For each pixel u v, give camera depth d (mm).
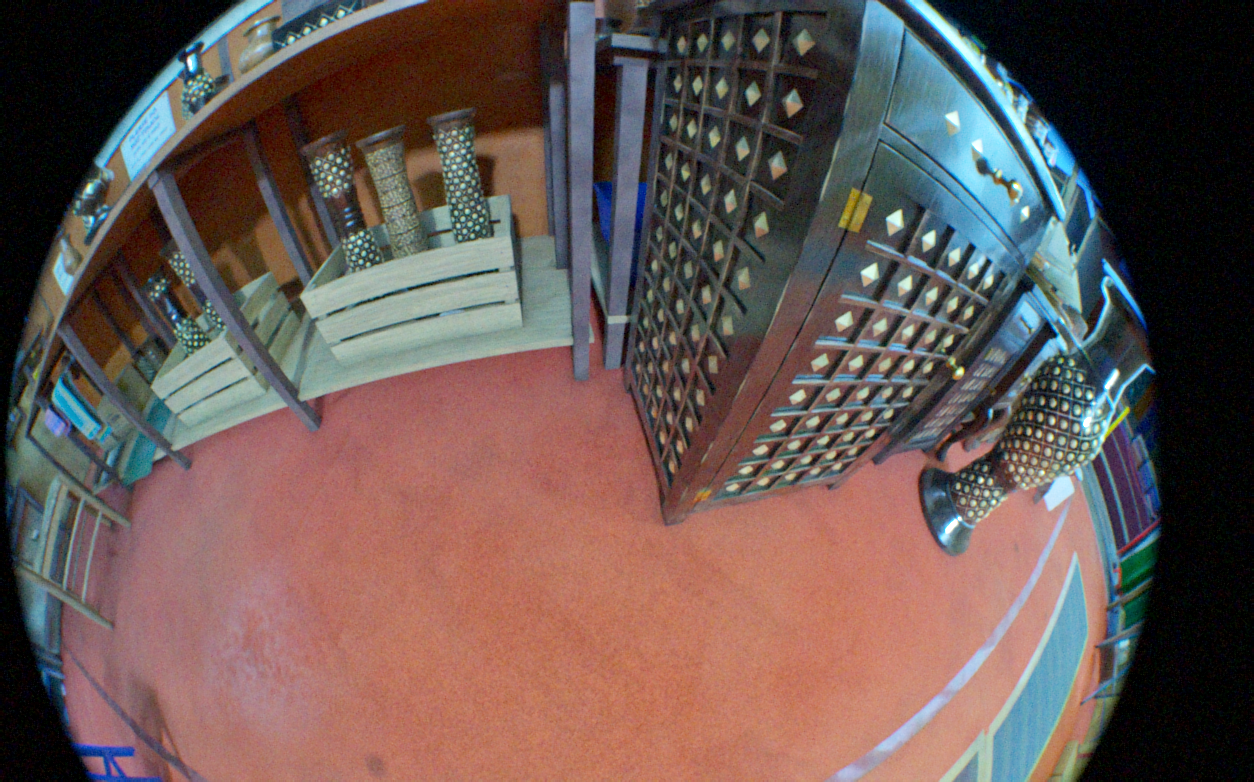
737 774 410
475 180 528
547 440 725
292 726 405
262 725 387
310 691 451
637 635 541
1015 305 214
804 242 175
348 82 369
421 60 398
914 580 553
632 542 621
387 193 459
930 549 585
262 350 509
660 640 536
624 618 556
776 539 619
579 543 620
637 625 549
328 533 614
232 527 602
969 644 444
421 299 607
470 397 783
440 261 547
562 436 730
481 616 553
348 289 532
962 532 536
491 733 456
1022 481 337
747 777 404
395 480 677
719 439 390
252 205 541
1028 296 186
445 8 138
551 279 830
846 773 371
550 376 813
